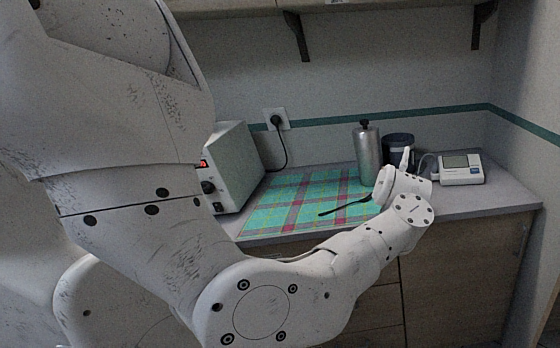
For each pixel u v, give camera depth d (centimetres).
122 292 33.7
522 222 86.7
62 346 30.0
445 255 90.2
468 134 118.8
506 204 80.6
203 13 69.4
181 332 41.8
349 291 32.3
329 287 29.0
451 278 97.3
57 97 14.7
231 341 21.7
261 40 89.4
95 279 31.0
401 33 94.1
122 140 17.5
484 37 98.6
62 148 16.3
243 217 82.7
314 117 105.4
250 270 22.8
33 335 30.7
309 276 26.9
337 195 91.1
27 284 27.7
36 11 15.8
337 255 33.2
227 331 21.5
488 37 98.8
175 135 20.9
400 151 95.7
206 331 20.5
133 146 18.0
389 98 105.5
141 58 22.0
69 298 28.8
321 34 90.9
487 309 111.7
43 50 14.1
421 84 104.4
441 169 93.2
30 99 14.2
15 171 28.5
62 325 28.9
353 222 76.9
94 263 31.0
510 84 93.5
